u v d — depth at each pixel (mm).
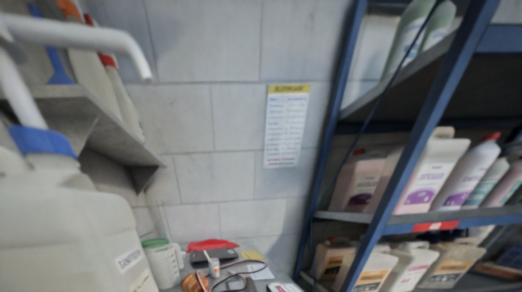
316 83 657
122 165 617
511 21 321
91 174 444
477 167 528
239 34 568
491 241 1107
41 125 141
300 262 1085
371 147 803
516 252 1173
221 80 624
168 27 545
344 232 1051
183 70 600
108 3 508
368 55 630
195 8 530
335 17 571
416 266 741
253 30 567
